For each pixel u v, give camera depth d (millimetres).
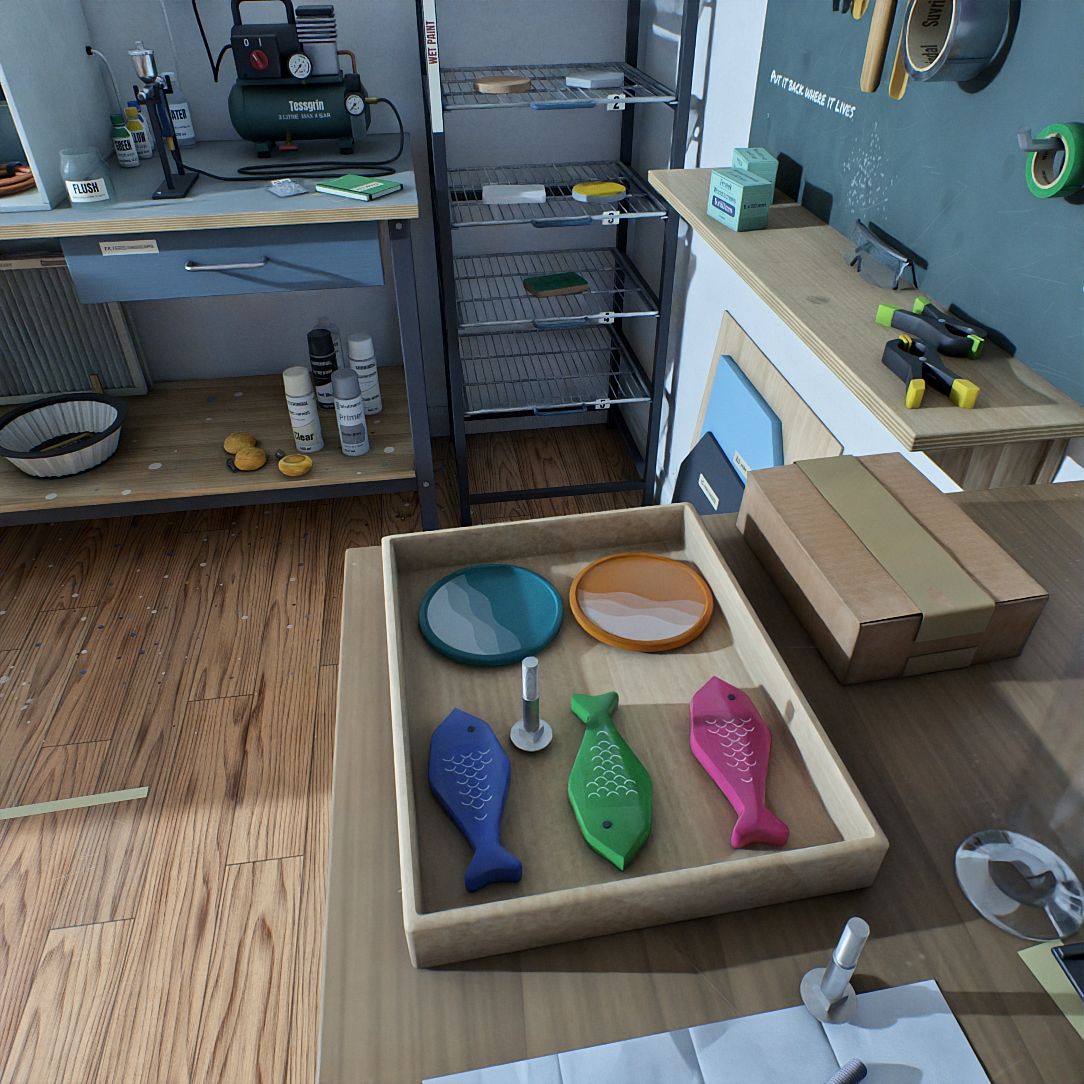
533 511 2254
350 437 1960
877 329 881
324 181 1686
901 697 527
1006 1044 367
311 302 2289
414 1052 367
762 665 517
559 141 2131
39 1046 1205
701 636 564
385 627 583
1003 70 799
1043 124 756
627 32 1967
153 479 1920
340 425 1950
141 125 1821
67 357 2152
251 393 2255
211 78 1942
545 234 2268
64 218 1503
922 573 537
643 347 2324
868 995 384
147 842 1467
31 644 1866
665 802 461
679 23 1781
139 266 1579
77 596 1995
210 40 1898
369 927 412
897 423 731
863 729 507
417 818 453
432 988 389
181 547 2144
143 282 1598
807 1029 372
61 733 1663
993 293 843
